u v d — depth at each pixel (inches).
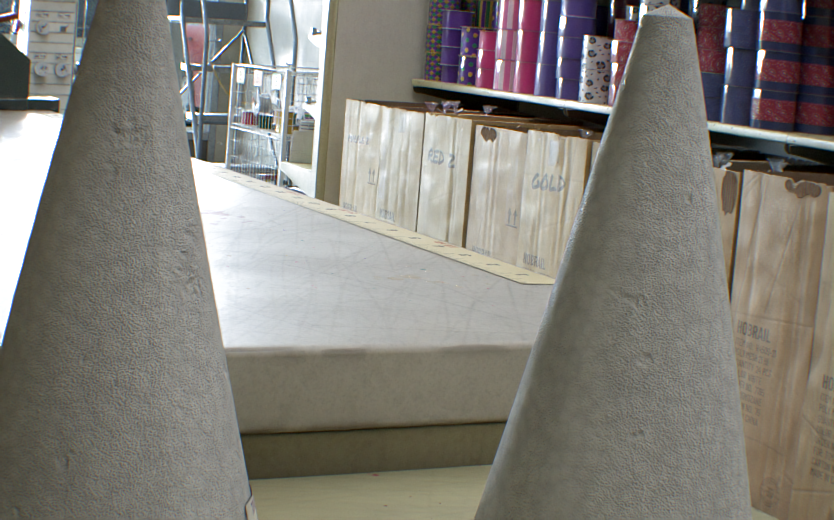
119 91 12.22
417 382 19.19
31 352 12.22
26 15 305.42
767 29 151.59
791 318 128.37
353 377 18.76
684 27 13.45
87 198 12.17
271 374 18.24
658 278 13.24
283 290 22.17
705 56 169.28
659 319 13.21
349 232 29.09
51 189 12.39
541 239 163.95
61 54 308.04
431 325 20.41
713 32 168.50
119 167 12.19
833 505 122.26
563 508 13.26
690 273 13.32
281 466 18.69
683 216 13.32
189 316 12.49
